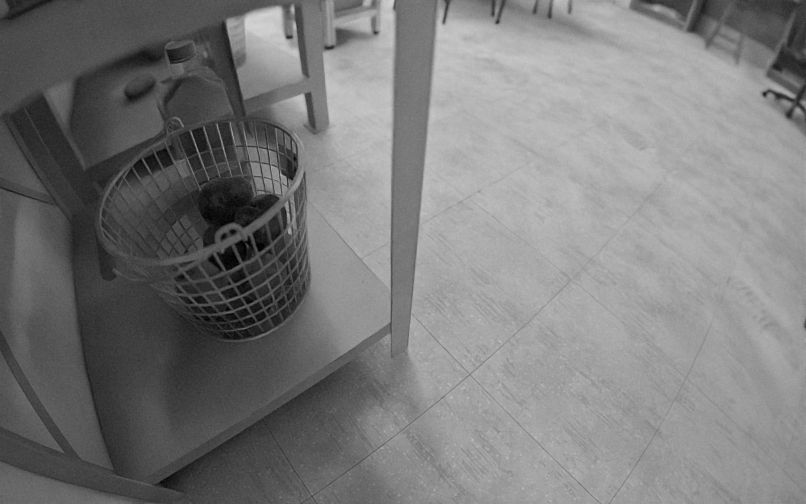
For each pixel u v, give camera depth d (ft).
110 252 0.928
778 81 7.783
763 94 6.171
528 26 6.491
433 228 2.534
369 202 2.679
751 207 3.031
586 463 1.524
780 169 3.761
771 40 8.123
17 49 0.271
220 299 1.284
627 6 10.502
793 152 4.299
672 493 1.376
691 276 2.350
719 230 2.729
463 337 1.991
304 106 3.647
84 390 1.198
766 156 3.952
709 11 9.453
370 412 1.688
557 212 2.720
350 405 1.705
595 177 3.074
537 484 1.467
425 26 0.709
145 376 1.323
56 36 0.303
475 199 2.760
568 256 2.424
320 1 4.329
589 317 2.100
